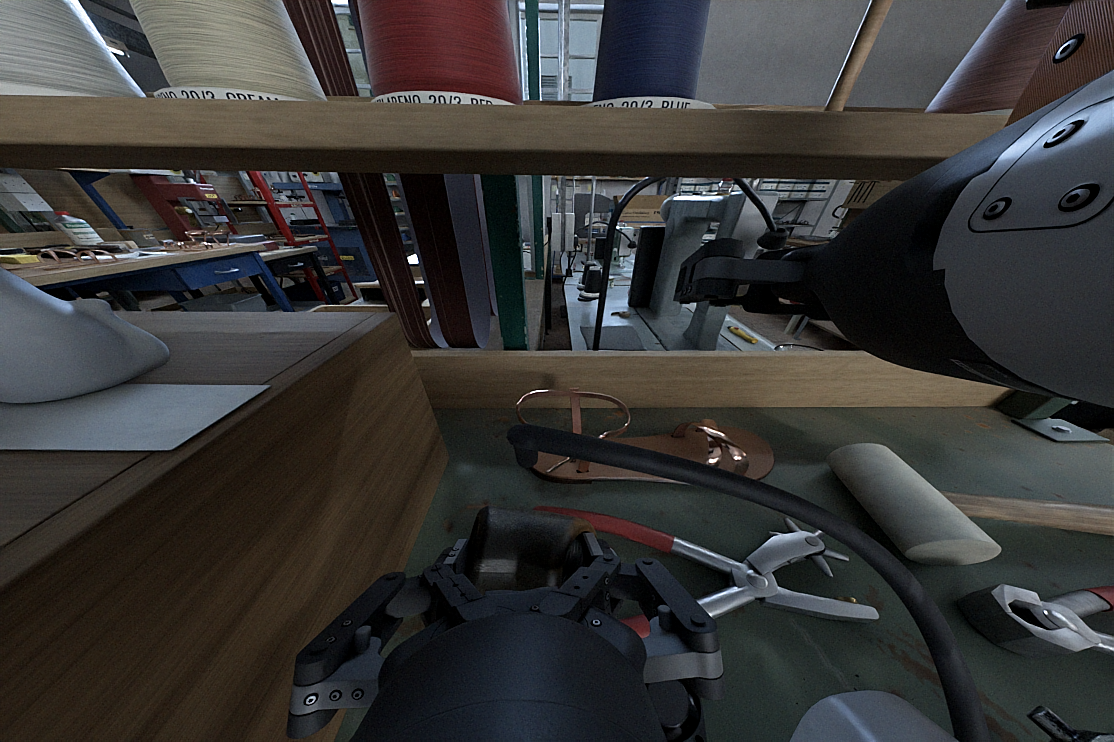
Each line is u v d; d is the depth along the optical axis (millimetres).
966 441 357
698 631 110
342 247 3924
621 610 205
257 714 114
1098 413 1208
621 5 129
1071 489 298
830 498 285
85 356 113
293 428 130
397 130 123
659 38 131
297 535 132
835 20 3130
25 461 90
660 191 4028
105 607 75
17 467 88
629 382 377
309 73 151
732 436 350
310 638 139
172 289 1521
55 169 1459
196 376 135
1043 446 351
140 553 82
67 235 1482
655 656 107
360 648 112
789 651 187
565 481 294
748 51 3261
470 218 442
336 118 120
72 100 116
